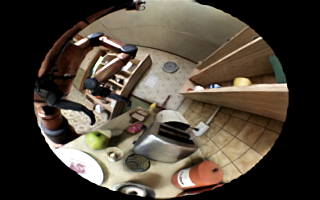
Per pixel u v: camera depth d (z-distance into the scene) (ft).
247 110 0.462
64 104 0.181
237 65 0.583
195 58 3.129
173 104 3.957
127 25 1.187
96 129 0.684
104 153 0.372
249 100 0.304
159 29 1.531
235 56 0.452
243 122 0.494
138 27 1.436
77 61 0.381
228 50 0.738
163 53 3.608
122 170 0.228
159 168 0.425
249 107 0.377
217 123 0.996
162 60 3.678
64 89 0.366
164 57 3.646
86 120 2.444
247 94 0.278
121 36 2.345
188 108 2.740
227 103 0.775
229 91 0.453
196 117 1.822
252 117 0.379
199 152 0.738
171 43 2.526
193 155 0.764
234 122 0.656
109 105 3.587
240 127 0.494
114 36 2.269
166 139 0.611
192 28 1.002
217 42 1.190
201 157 0.596
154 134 0.636
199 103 2.167
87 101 3.210
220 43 1.151
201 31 0.997
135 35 2.245
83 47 0.334
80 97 3.746
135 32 1.921
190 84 2.611
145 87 3.908
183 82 3.793
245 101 0.370
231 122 0.713
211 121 1.194
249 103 0.333
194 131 1.304
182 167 0.481
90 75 6.313
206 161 0.347
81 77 4.015
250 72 0.457
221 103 0.972
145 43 3.110
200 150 0.807
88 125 2.249
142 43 3.166
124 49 0.727
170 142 0.574
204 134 1.091
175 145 0.548
